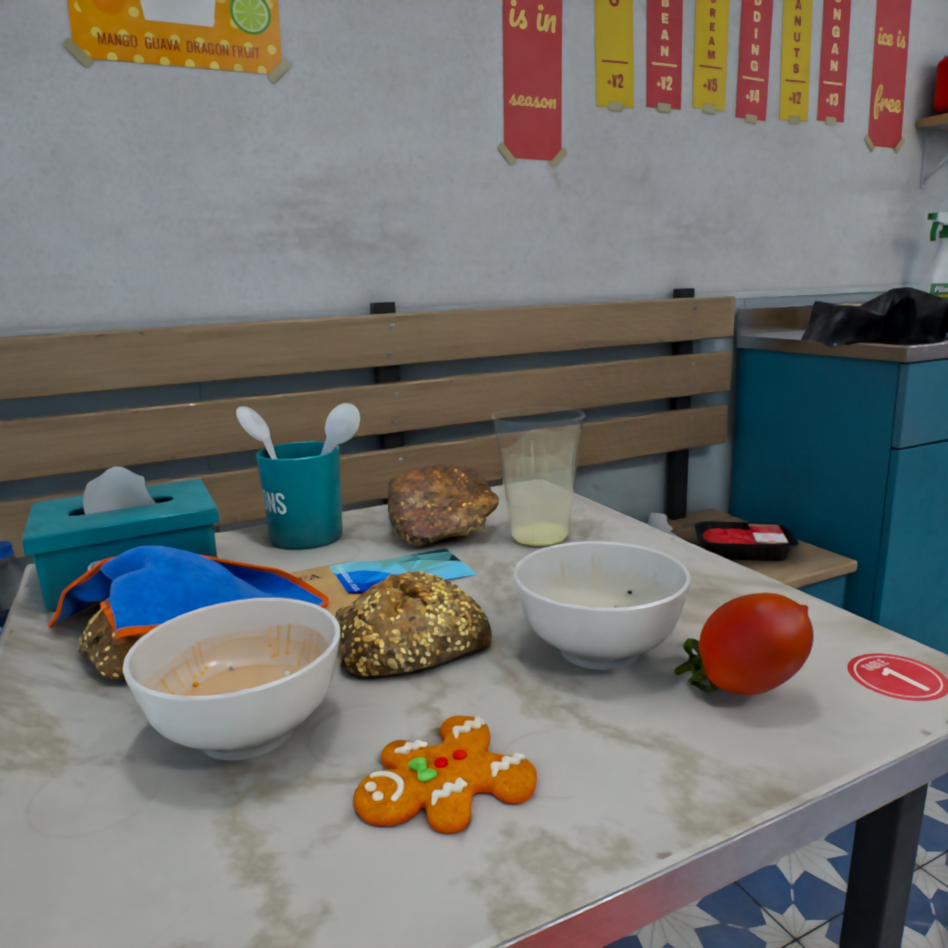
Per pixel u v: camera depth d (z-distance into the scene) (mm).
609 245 1467
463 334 1309
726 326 1572
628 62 1395
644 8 1386
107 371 1073
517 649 513
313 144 1182
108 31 1026
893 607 1437
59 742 423
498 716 434
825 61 1605
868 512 1414
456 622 496
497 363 1412
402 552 710
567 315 1394
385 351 1253
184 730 368
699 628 533
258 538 766
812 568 1355
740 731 410
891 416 1340
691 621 544
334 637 414
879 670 465
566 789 369
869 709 425
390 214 1262
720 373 1594
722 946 1085
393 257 1281
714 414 1612
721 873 332
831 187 1695
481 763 376
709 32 1459
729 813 347
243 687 455
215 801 369
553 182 1383
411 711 443
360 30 1175
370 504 1360
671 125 1469
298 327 1180
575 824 345
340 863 326
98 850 338
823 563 1376
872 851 481
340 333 1212
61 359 1044
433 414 1318
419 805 355
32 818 360
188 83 1086
